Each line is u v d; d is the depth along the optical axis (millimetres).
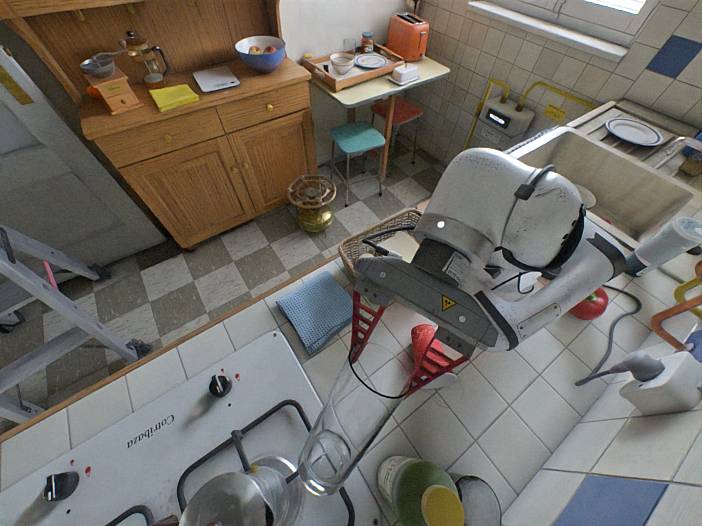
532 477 479
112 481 457
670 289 701
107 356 1417
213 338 605
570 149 1119
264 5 1386
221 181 1537
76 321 1136
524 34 1478
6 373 1095
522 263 283
